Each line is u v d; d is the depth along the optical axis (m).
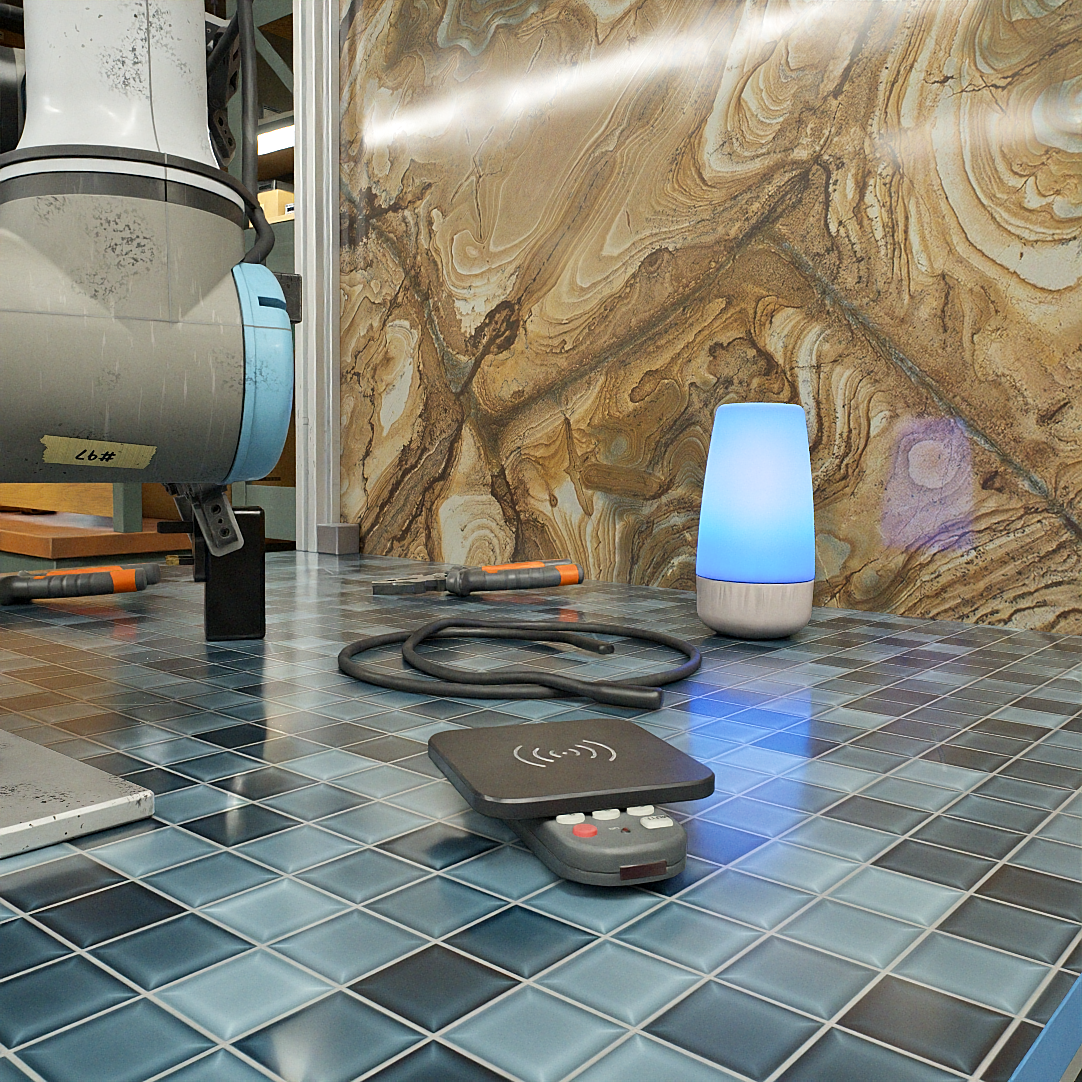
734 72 0.946
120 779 0.385
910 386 0.860
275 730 0.491
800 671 0.643
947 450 0.844
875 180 0.869
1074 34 0.770
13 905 0.303
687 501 1.003
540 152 1.094
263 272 0.409
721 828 0.373
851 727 0.513
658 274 1.009
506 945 0.282
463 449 1.189
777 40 0.918
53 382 0.357
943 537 0.850
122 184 0.366
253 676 0.605
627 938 0.288
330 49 1.275
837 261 0.894
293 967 0.269
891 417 0.872
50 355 0.355
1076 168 0.774
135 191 0.367
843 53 0.881
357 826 0.369
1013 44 0.796
